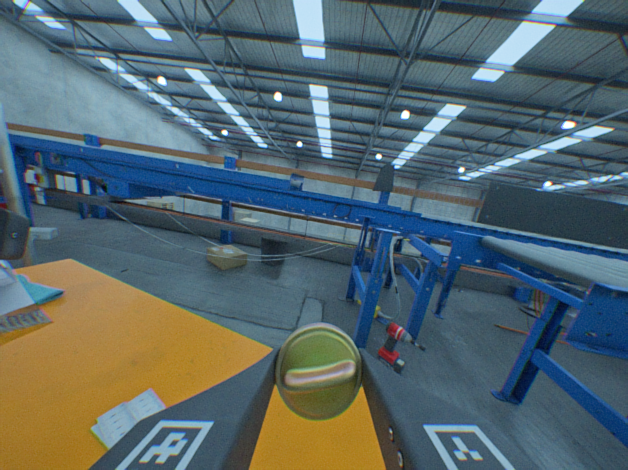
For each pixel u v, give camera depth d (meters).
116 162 1.636
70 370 0.281
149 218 2.567
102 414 0.240
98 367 0.292
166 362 0.317
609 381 1.198
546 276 0.880
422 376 1.021
